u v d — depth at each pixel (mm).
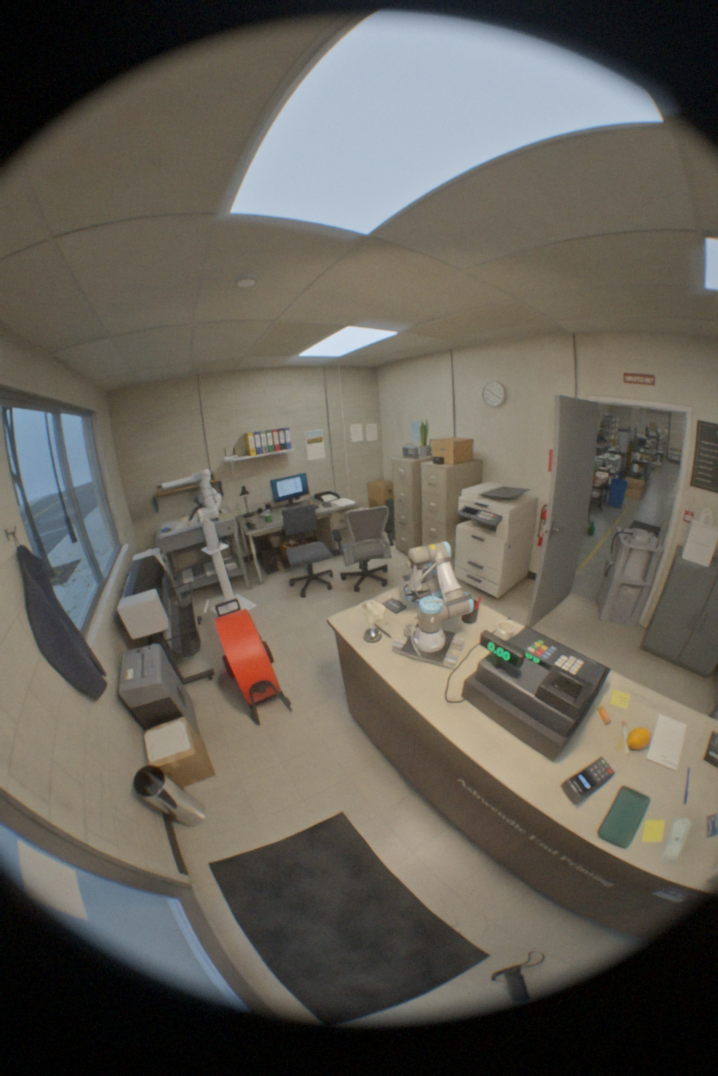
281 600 3199
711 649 1198
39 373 924
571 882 345
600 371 1971
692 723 485
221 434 3503
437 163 435
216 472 3593
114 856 321
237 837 907
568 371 2229
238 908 478
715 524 1380
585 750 606
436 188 557
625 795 400
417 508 3718
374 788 1272
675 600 1515
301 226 772
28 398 874
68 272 481
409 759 1146
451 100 180
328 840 956
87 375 1737
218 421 3435
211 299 1264
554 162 316
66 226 270
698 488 1480
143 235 531
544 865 467
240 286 1136
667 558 1815
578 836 357
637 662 1710
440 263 1132
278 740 1591
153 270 780
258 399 3654
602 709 705
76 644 858
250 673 1551
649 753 485
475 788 749
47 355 989
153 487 3152
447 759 859
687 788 287
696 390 1289
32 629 672
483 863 743
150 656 1487
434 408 3807
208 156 302
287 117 232
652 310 1079
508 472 3144
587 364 2049
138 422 2845
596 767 513
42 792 260
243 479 3830
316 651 2432
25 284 363
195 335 1781
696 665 1305
